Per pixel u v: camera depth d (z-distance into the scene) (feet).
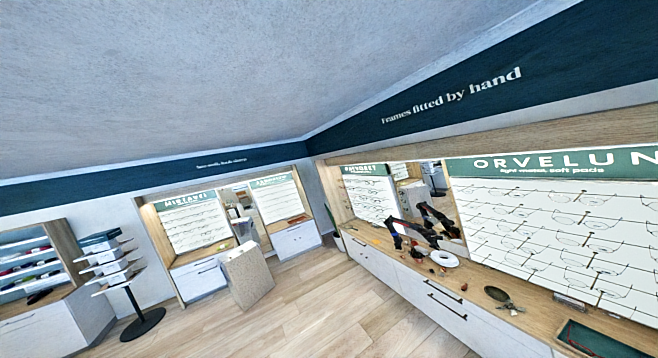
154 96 2.629
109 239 6.156
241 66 2.316
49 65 1.688
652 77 1.886
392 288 5.710
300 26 1.829
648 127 1.618
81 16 1.305
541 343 2.607
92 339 6.061
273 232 8.585
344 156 6.206
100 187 7.183
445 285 3.700
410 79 3.959
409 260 4.678
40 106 2.311
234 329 5.671
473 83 3.156
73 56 1.640
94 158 5.664
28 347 5.375
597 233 2.431
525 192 2.918
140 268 7.122
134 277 6.456
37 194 6.496
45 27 1.332
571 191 2.500
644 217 2.096
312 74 2.932
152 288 7.706
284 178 10.167
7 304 5.945
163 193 7.330
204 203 8.471
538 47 2.438
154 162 7.895
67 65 1.730
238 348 5.031
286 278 7.670
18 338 5.306
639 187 2.059
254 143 9.338
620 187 2.163
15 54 1.503
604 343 2.326
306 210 10.229
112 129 3.570
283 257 8.829
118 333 6.469
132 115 3.116
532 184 2.815
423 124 4.186
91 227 7.027
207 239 8.012
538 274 3.139
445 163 3.889
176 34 1.625
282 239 8.849
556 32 2.281
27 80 1.820
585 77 2.215
